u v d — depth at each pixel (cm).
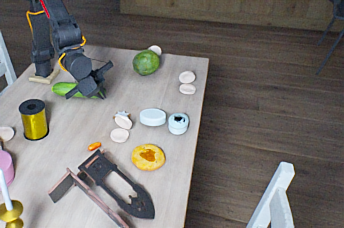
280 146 208.0
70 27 98.4
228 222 168.2
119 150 106.1
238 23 348.5
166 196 91.5
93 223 85.9
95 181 89.7
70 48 97.6
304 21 328.2
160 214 87.1
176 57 150.5
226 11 347.8
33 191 94.8
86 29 354.7
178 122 110.4
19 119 120.6
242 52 301.7
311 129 218.7
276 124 224.1
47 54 132.9
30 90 134.9
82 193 93.5
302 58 289.0
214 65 286.4
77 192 93.9
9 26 369.5
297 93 250.0
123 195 92.4
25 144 110.2
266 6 333.6
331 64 279.5
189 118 116.9
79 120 118.7
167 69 142.8
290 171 77.3
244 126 224.0
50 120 119.4
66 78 140.8
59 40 98.0
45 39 128.5
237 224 167.1
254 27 340.6
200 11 354.5
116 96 129.1
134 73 141.5
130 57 152.3
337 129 217.7
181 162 100.9
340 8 256.2
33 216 88.3
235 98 248.6
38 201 92.0
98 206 89.9
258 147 208.5
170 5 362.7
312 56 290.9
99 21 369.4
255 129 221.1
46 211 89.4
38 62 137.5
